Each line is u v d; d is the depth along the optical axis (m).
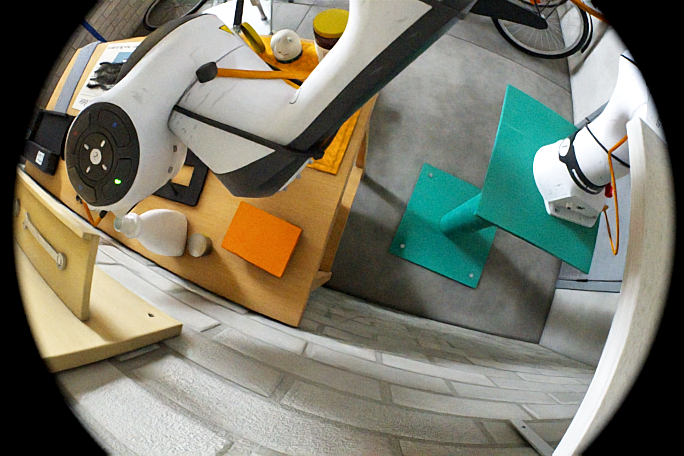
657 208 0.104
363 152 1.088
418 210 1.423
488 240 1.386
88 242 0.181
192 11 1.697
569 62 1.498
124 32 1.647
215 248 0.563
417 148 1.477
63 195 0.612
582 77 1.326
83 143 0.127
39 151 0.586
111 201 0.151
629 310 0.101
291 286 0.546
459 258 1.383
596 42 1.084
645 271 0.100
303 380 0.332
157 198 0.585
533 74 1.514
